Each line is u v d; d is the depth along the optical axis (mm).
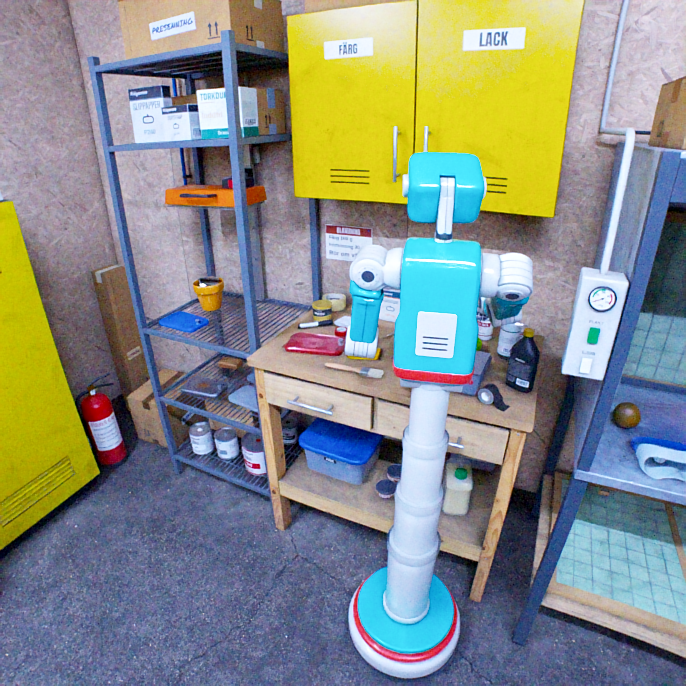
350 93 1316
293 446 2449
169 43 1339
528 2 1023
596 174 1352
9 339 1602
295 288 2066
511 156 1196
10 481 1682
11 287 1577
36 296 1677
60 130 2068
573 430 1746
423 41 1166
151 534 1883
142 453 2384
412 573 1249
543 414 1778
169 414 2326
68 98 2069
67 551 1780
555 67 1057
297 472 1823
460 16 1100
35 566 1708
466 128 1217
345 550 1820
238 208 1391
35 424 1755
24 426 1710
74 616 1523
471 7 1080
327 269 1951
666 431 1162
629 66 1196
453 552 1524
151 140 1577
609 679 1311
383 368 1454
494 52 1103
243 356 1652
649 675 1319
